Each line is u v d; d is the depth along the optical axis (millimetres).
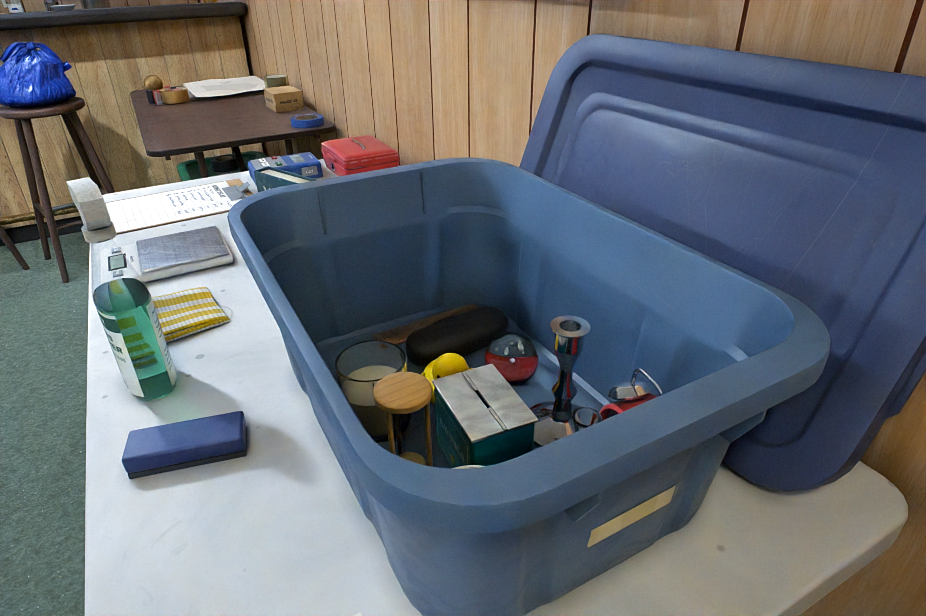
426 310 914
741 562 534
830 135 570
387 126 1676
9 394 1944
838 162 562
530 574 460
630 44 774
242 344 858
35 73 2346
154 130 2012
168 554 551
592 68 845
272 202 745
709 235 673
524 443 576
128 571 536
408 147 1581
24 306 2458
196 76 3089
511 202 841
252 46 3052
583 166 848
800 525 568
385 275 860
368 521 582
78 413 1856
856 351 528
